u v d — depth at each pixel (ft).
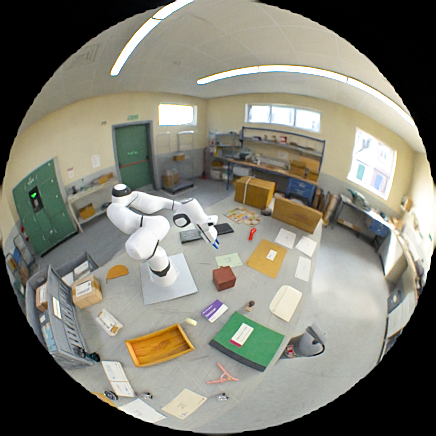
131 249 1.476
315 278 4.892
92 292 1.524
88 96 3.517
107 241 6.401
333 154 7.380
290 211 3.889
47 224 3.865
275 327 1.626
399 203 3.535
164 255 2.045
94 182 7.165
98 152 6.912
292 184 8.888
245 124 11.244
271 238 3.596
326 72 2.141
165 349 1.246
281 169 9.993
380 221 4.710
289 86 5.791
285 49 1.886
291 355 1.627
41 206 3.204
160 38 1.360
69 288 1.438
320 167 8.497
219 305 2.002
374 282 3.457
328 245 6.697
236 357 1.194
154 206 2.392
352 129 5.174
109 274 2.219
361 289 3.547
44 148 2.525
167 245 3.250
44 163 2.642
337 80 2.289
